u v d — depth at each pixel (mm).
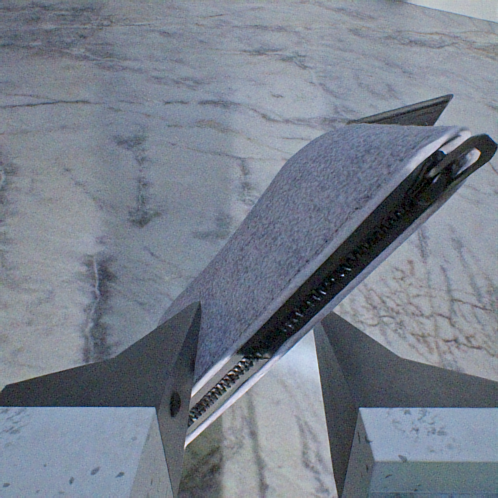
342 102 470
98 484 61
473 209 406
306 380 325
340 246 95
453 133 82
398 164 88
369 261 97
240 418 310
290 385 322
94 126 441
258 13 542
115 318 343
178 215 392
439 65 505
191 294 157
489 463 64
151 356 95
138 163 420
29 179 406
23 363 324
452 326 349
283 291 102
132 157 423
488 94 484
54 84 468
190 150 430
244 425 308
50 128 438
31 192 399
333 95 475
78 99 459
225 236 383
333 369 97
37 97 458
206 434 304
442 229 394
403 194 88
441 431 69
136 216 390
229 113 456
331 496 288
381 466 65
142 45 505
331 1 559
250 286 120
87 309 346
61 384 83
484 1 530
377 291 362
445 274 372
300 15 543
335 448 95
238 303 122
